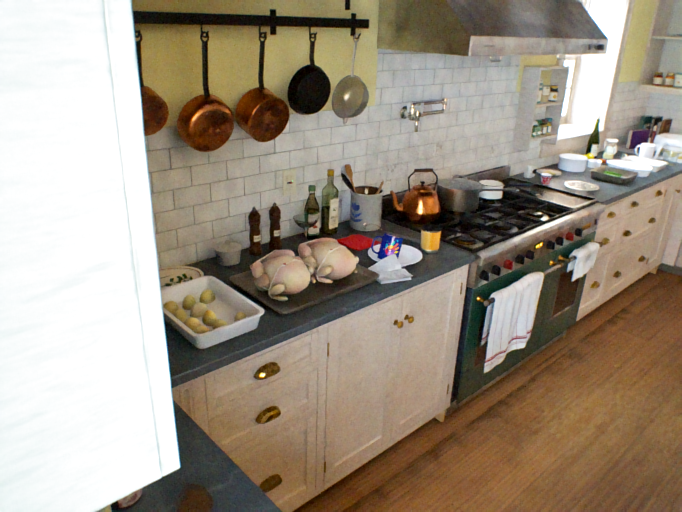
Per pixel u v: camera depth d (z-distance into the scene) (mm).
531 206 3124
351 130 2533
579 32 2725
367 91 2345
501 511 2245
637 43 4323
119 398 475
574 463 2508
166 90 1889
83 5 362
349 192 2650
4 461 422
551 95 3524
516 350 2943
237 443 1773
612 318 3788
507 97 3312
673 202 4181
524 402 2909
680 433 2716
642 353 3387
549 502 2295
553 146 3863
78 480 472
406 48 2356
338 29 2303
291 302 1898
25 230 382
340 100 2432
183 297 1873
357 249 2341
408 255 2283
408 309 2193
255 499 1120
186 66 1910
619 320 3765
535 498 2313
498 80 3196
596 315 3820
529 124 3392
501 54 2287
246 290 1921
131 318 459
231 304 1836
